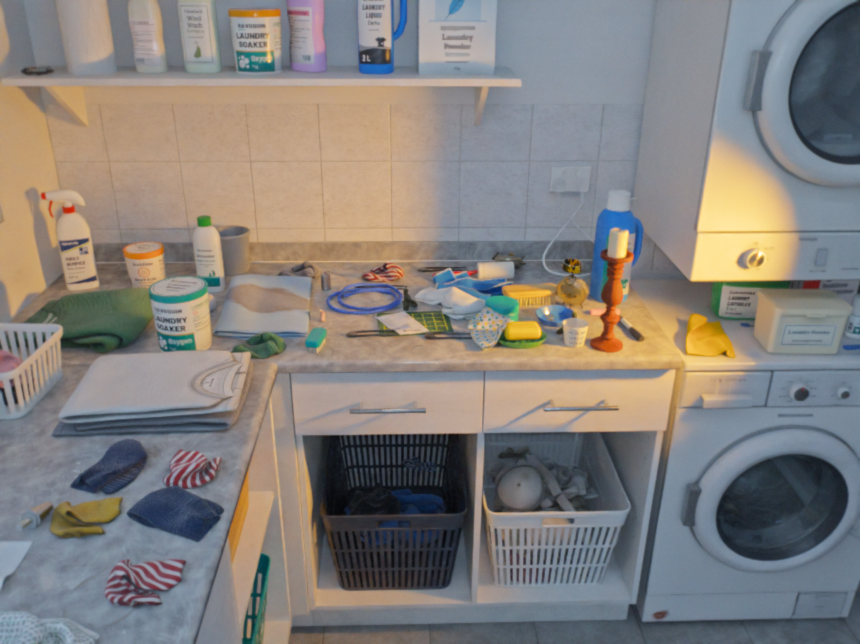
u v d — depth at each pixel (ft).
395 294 6.770
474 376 5.868
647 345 5.952
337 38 6.779
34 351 5.458
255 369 5.561
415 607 6.920
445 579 7.170
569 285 6.414
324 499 6.827
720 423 6.285
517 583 7.128
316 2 6.215
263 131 7.087
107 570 3.704
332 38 6.778
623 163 7.322
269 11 6.123
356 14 6.701
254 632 5.461
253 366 5.486
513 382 5.901
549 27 6.798
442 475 8.654
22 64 6.543
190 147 7.126
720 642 7.047
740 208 5.707
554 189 7.265
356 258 7.592
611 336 5.865
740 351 6.232
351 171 7.270
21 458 4.540
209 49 6.276
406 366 5.727
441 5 6.131
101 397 4.930
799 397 6.109
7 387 4.797
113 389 5.043
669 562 6.890
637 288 7.446
